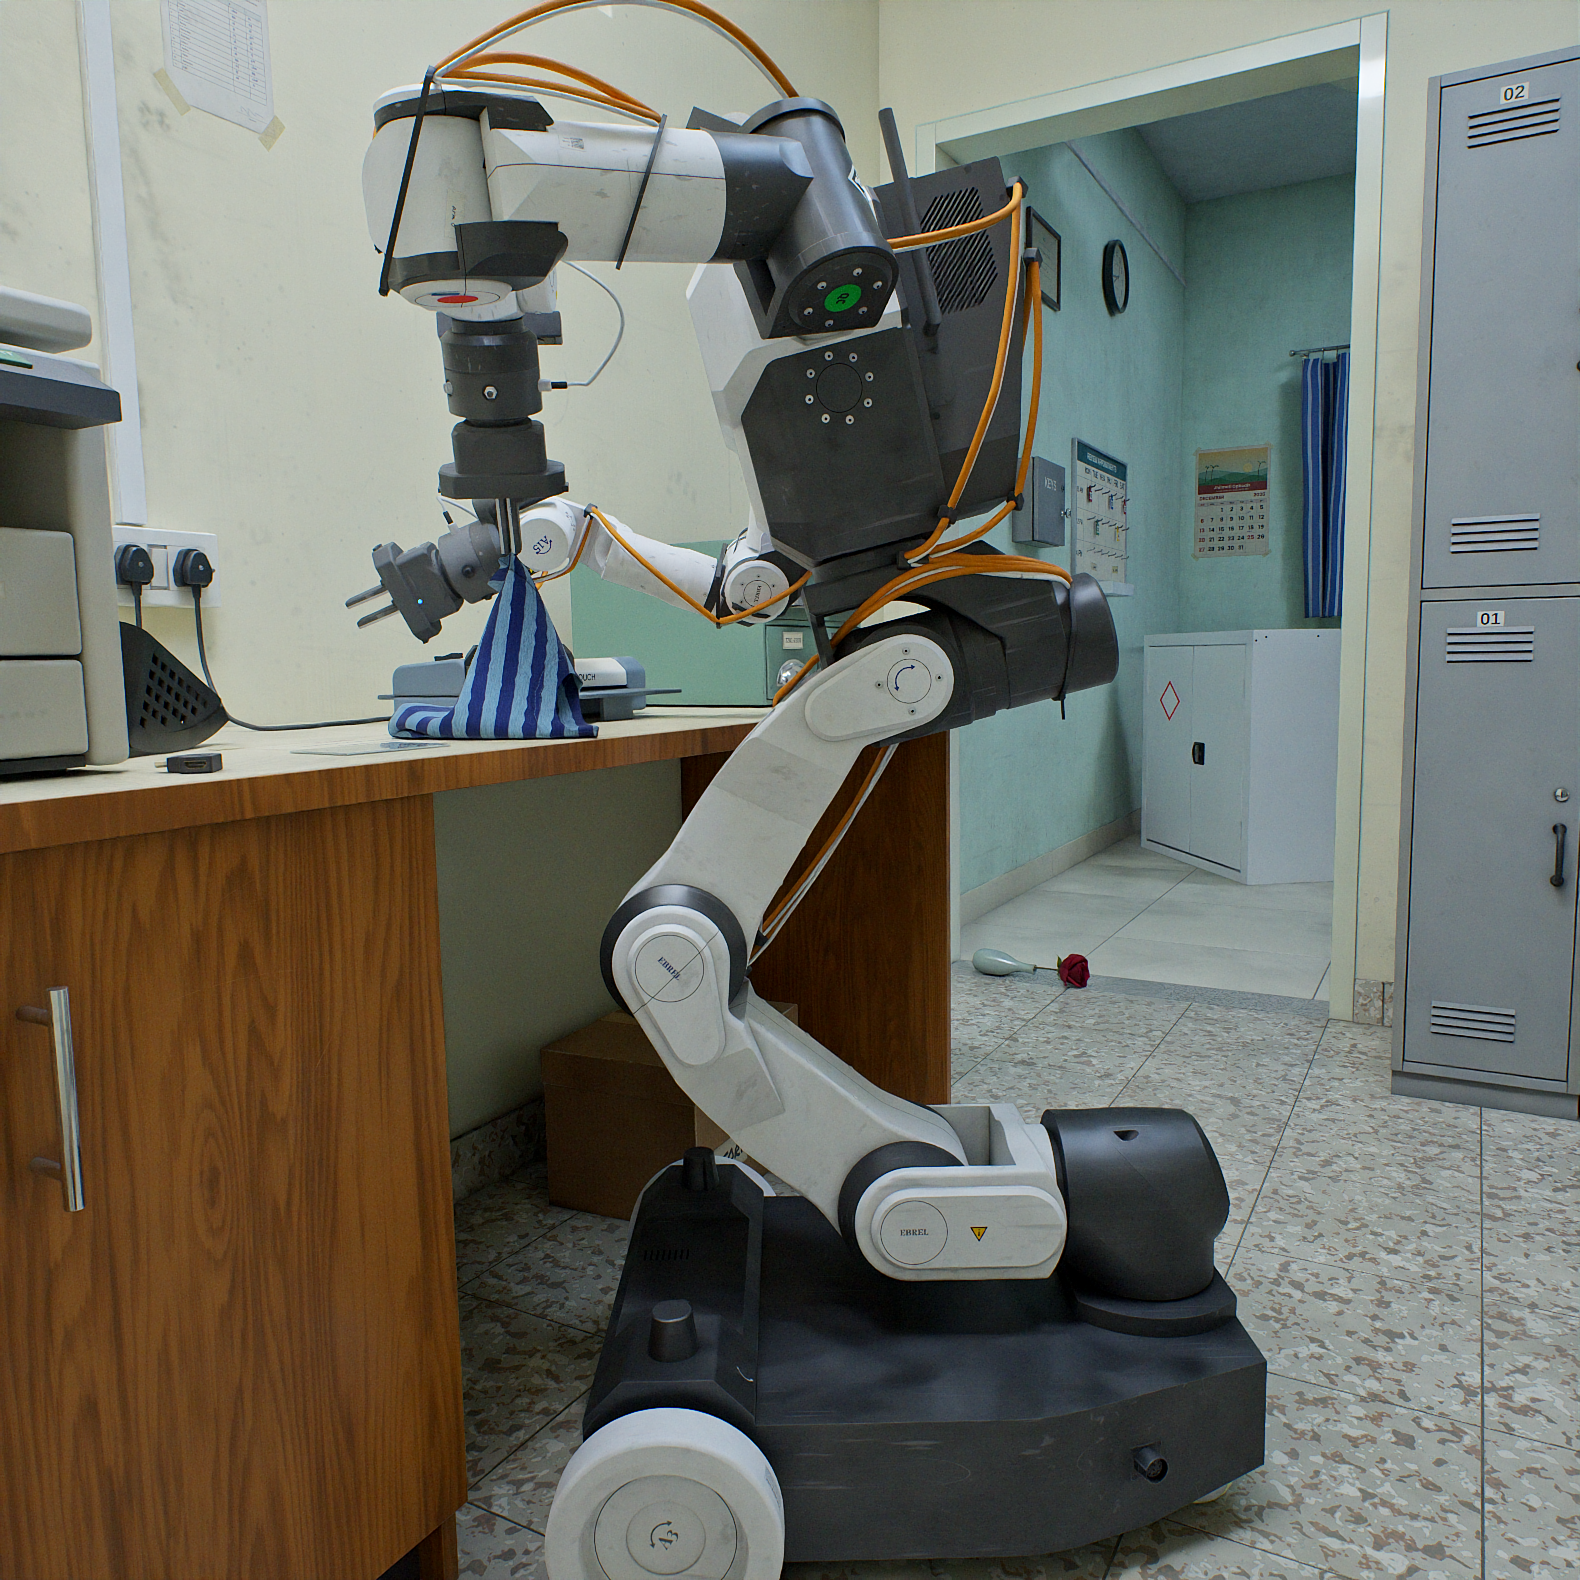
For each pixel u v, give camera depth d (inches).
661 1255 52.01
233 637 60.04
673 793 91.42
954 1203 46.12
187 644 57.91
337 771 35.78
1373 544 102.83
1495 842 84.54
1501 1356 56.57
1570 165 78.50
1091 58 109.82
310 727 56.72
